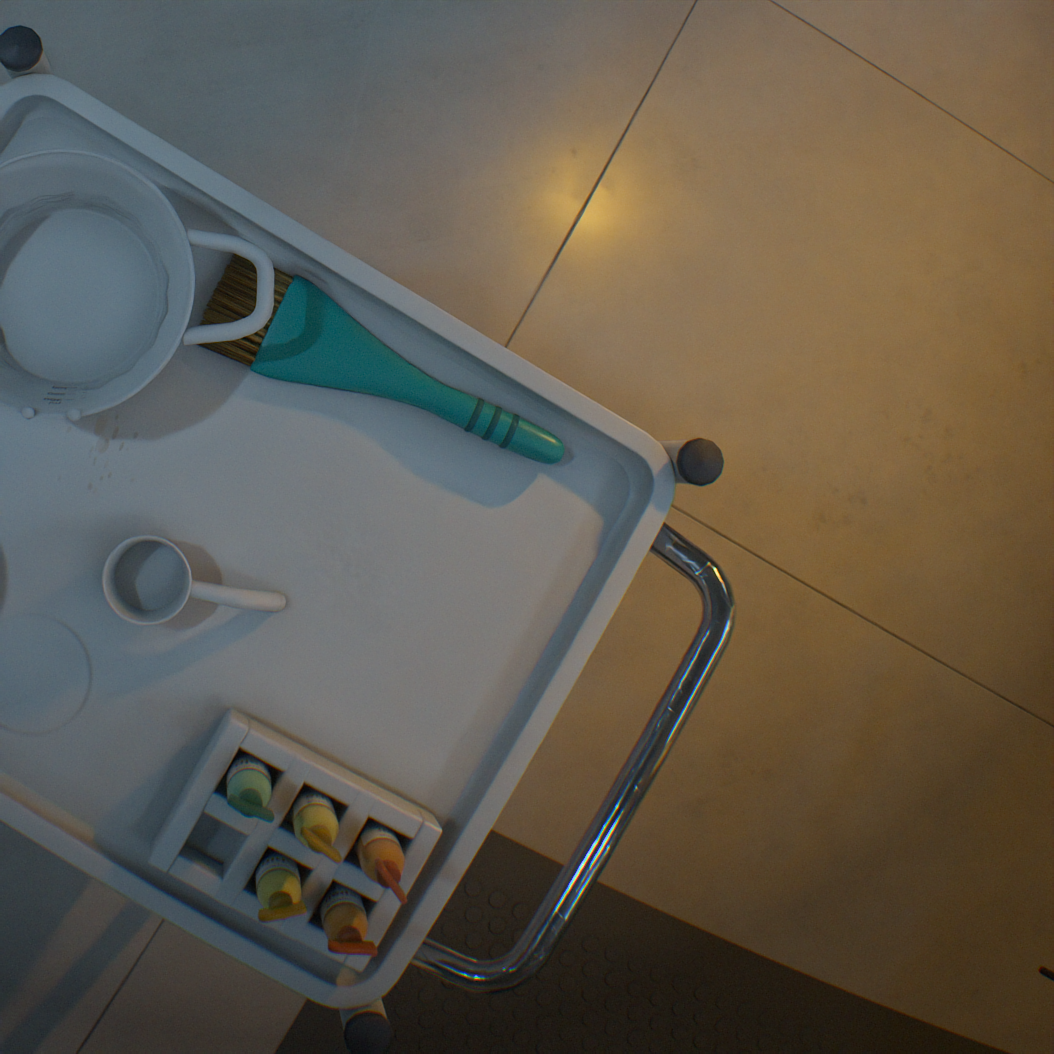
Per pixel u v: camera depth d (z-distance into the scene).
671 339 1.471
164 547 0.649
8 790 0.612
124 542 0.623
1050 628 1.421
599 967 1.296
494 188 1.497
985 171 1.548
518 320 1.464
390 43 1.528
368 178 1.489
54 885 1.286
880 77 1.565
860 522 1.437
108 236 0.681
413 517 0.664
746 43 1.561
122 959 1.272
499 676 0.648
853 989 1.308
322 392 0.675
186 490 0.659
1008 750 1.384
